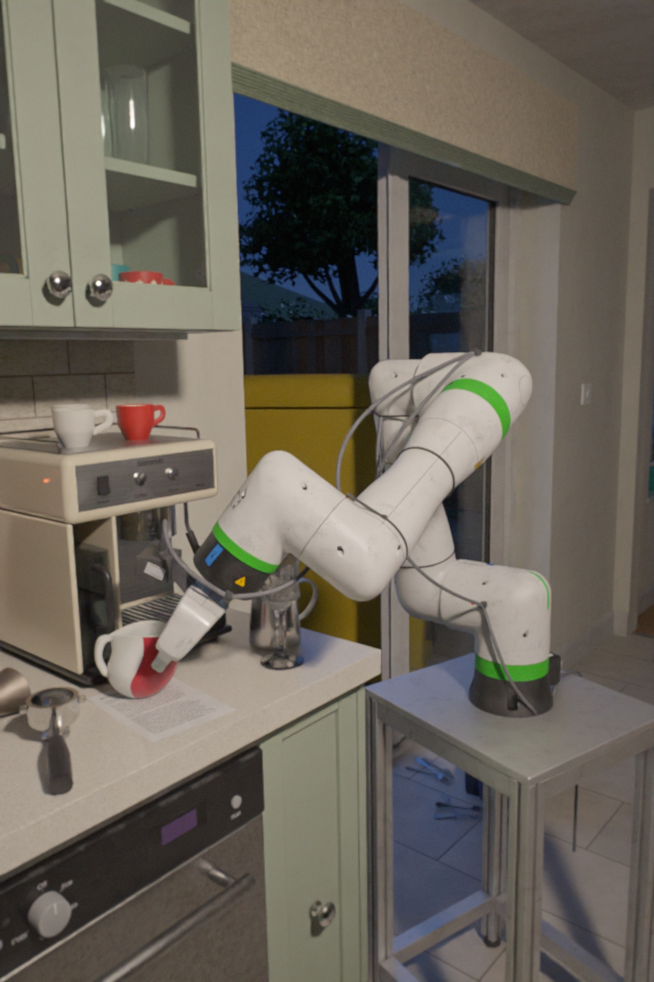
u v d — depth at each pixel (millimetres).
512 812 1225
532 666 1386
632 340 3603
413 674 1585
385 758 1537
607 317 3439
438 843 2214
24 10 1000
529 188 2731
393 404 1356
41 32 1020
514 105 2559
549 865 2110
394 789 2496
